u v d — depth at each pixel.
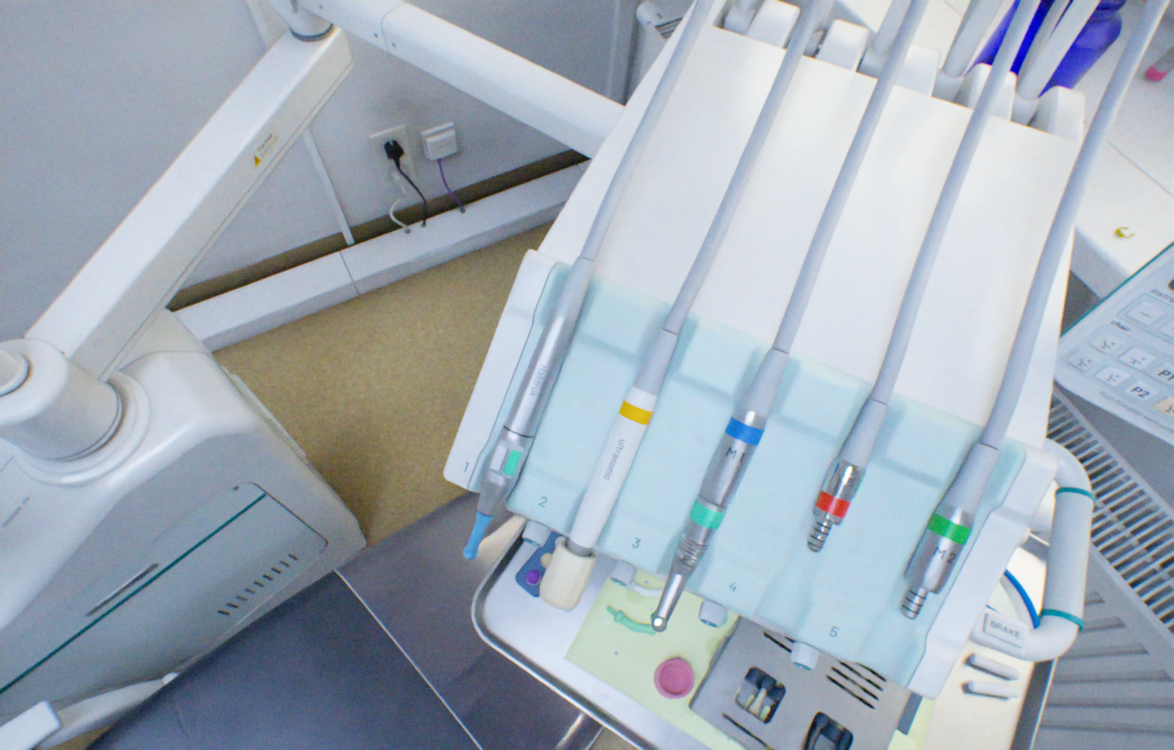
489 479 0.446
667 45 0.582
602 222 0.432
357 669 0.980
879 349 0.446
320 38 0.948
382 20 0.796
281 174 1.493
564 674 0.594
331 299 1.731
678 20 1.283
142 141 1.284
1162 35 0.892
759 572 0.430
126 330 0.783
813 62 0.586
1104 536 0.903
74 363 0.732
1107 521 0.889
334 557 1.399
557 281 0.441
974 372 0.442
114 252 0.780
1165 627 0.814
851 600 0.425
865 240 0.488
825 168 0.518
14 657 0.872
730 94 0.554
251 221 1.560
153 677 1.186
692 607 0.624
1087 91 0.842
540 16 1.473
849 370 0.438
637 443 0.433
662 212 0.491
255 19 1.187
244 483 0.970
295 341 1.703
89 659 1.001
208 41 1.192
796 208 0.499
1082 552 0.457
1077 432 0.940
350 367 1.677
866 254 0.482
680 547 0.433
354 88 1.403
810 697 0.568
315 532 1.257
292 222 1.621
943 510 0.401
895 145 0.537
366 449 1.585
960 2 0.911
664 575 0.454
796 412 0.415
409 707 0.965
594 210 0.488
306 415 1.616
